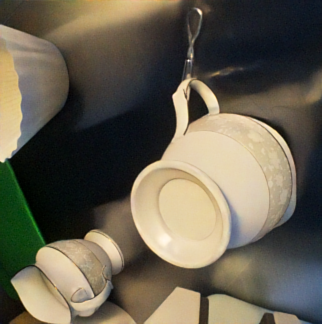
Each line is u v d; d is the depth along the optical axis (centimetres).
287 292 27.6
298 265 26.2
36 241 47.7
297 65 21.4
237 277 30.1
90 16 29.3
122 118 31.2
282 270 27.2
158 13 25.6
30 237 48.4
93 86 31.8
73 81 33.1
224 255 30.1
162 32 26.0
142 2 26.0
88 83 32.1
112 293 41.9
